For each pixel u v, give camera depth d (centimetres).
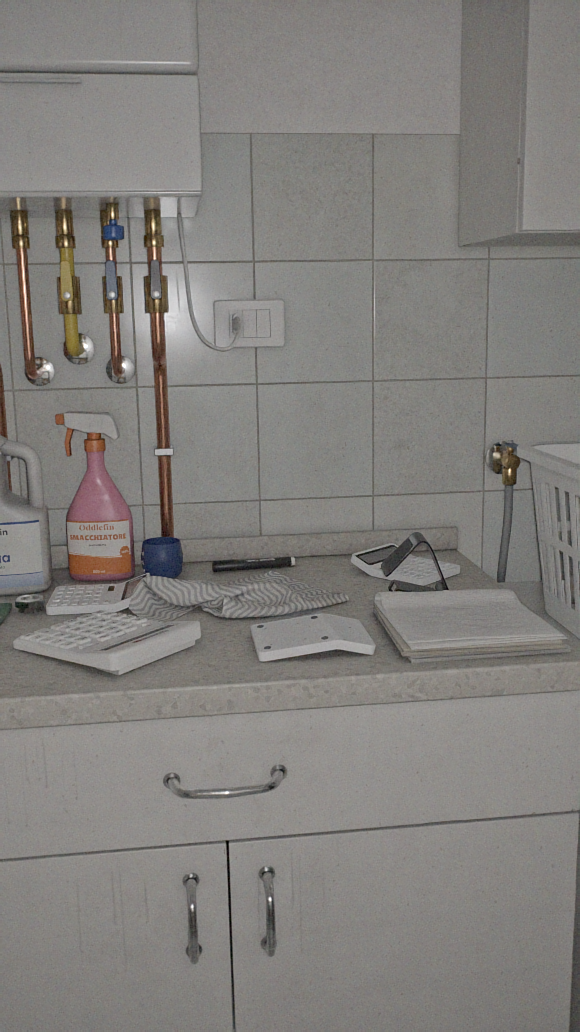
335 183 158.2
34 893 115.6
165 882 117.5
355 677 112.7
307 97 155.6
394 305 163.5
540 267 165.4
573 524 134.4
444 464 170.2
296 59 154.2
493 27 141.1
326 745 116.6
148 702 110.0
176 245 156.9
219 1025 122.5
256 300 159.5
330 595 141.0
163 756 114.2
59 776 113.0
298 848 118.9
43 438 160.3
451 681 114.3
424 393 167.2
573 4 128.4
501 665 115.2
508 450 166.0
